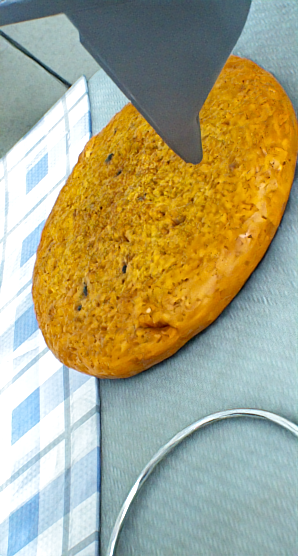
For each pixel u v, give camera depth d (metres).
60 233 0.255
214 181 0.214
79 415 0.233
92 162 0.259
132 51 0.112
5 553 0.229
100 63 0.117
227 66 0.240
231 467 0.188
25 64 0.591
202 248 0.209
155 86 0.126
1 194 0.332
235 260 0.205
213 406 0.201
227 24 0.107
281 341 0.195
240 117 0.220
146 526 0.199
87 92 0.321
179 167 0.226
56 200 0.273
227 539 0.180
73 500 0.219
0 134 0.630
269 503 0.177
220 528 0.183
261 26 0.260
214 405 0.201
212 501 0.188
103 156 0.256
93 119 0.310
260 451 0.185
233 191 0.210
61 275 0.245
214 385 0.204
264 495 0.179
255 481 0.182
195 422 0.198
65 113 0.325
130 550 0.199
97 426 0.226
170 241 0.215
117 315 0.220
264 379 0.193
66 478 0.225
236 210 0.208
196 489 0.193
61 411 0.240
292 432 0.178
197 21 0.105
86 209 0.247
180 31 0.107
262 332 0.200
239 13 0.105
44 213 0.300
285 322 0.197
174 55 0.115
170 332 0.211
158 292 0.212
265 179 0.208
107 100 0.309
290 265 0.204
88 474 0.219
